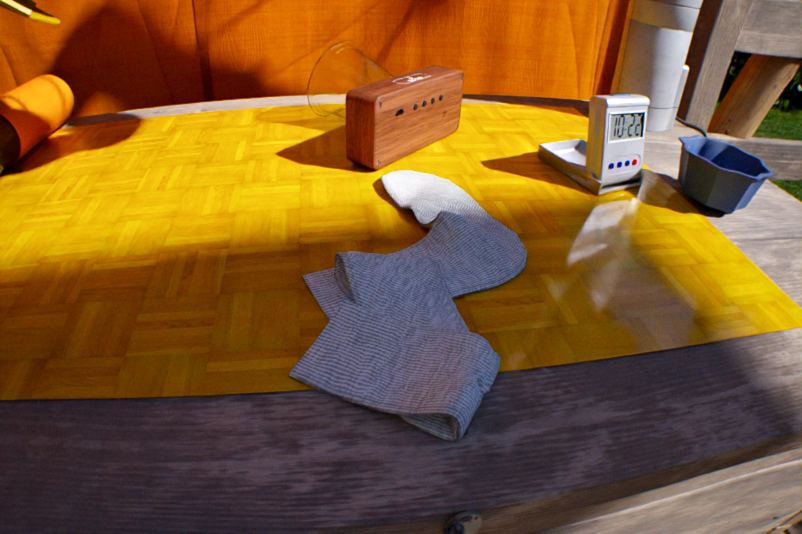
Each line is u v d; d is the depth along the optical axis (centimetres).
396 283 29.9
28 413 22.3
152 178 43.4
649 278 33.7
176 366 25.6
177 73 71.8
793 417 23.6
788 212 44.8
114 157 47.6
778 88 82.8
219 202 39.9
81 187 42.2
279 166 45.5
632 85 58.4
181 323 28.3
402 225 37.8
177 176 43.7
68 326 27.5
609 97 39.9
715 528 41.6
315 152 48.2
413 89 43.8
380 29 73.4
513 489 20.9
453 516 20.1
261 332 28.1
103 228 36.4
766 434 22.8
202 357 26.3
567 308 30.8
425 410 22.4
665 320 30.1
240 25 69.1
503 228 37.5
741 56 319.8
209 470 21.0
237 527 18.9
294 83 76.8
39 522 17.8
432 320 28.3
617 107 40.3
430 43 76.0
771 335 29.3
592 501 22.2
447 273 32.6
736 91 87.2
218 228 36.7
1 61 64.6
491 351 25.6
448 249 33.8
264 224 37.3
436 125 49.7
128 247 34.4
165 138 51.4
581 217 40.2
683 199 44.6
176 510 19.2
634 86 58.2
